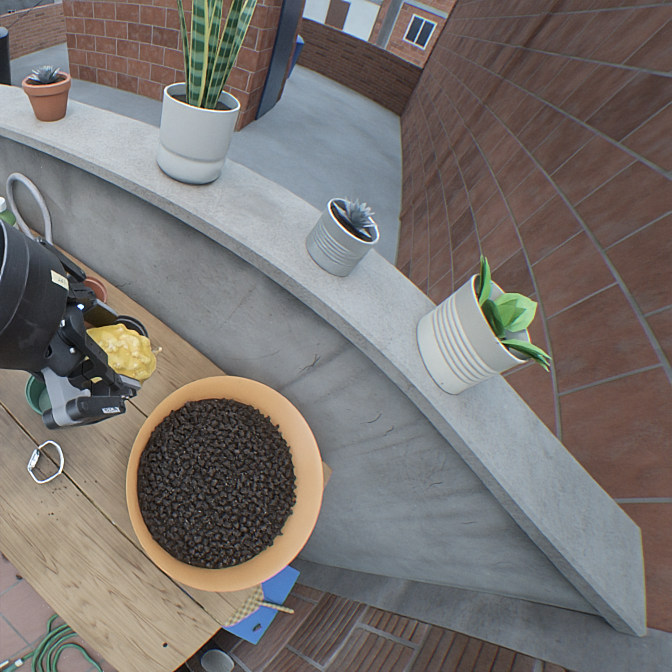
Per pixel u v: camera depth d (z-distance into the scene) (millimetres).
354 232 271
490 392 163
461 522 178
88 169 516
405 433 268
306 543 693
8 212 713
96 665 832
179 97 368
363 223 253
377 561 401
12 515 514
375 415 314
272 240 354
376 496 360
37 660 904
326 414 413
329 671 297
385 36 2294
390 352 245
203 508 409
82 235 726
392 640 227
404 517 300
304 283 318
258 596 597
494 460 126
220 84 300
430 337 213
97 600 415
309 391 427
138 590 412
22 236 147
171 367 601
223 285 470
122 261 668
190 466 451
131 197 513
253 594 605
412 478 270
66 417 161
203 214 395
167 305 640
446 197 933
